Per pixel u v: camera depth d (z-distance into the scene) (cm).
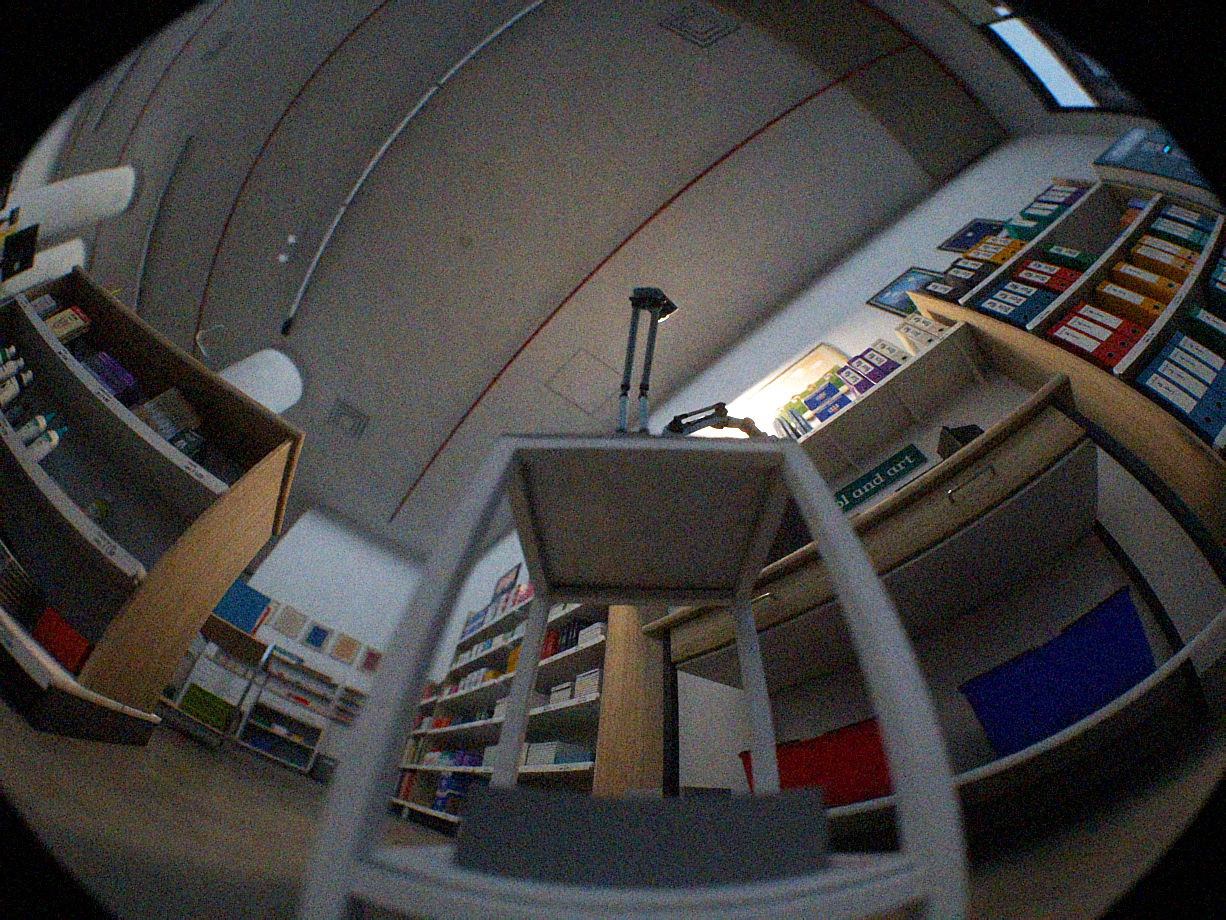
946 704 77.7
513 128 231.6
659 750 137.2
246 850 23.3
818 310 270.6
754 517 76.7
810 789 26.4
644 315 357.1
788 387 242.7
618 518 79.0
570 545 85.4
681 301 344.7
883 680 29.4
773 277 318.7
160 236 242.1
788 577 96.6
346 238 298.8
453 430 446.0
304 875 24.7
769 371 276.1
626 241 299.3
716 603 91.7
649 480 72.1
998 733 40.9
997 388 116.4
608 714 136.8
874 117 182.9
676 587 93.6
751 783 71.7
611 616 175.3
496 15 129.4
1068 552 69.9
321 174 243.3
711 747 128.6
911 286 190.8
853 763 58.9
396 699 28.9
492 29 136.8
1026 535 65.6
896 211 249.5
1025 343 83.4
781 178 250.6
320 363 399.0
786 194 260.9
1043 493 57.0
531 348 386.5
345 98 181.7
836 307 252.0
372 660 468.1
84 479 49.7
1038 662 42.1
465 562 45.2
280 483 92.0
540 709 163.8
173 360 66.7
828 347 230.1
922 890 11.0
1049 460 53.1
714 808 26.2
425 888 15.0
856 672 108.2
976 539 67.1
